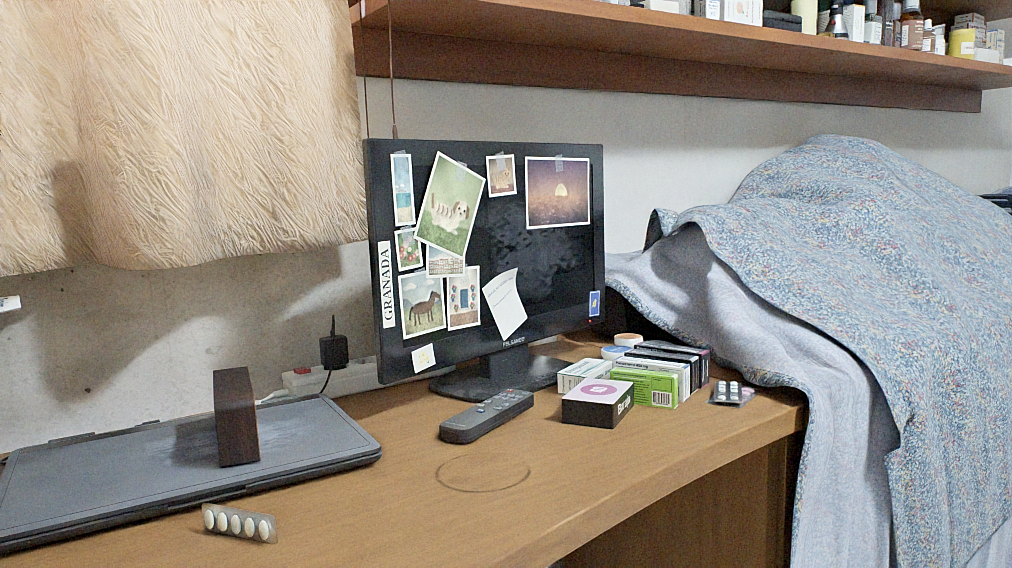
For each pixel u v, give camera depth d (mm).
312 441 761
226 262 1001
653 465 724
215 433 796
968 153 2311
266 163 920
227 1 866
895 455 1033
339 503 663
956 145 2256
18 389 875
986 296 1314
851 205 1310
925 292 1209
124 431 815
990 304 1294
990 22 2301
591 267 1174
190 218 816
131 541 605
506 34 1148
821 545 966
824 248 1257
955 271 1352
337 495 681
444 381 1021
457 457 765
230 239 903
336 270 1097
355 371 1007
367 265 1126
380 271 851
